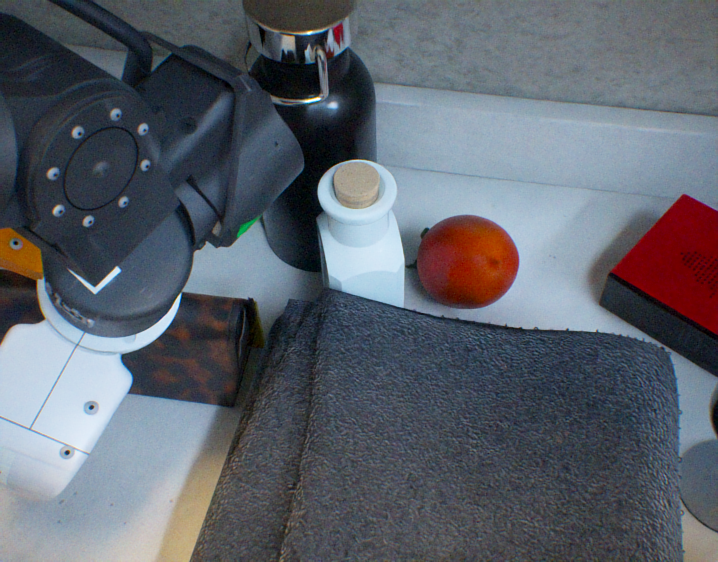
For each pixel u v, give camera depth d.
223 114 0.359
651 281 0.555
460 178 0.650
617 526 0.406
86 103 0.290
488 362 0.458
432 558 0.403
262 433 0.442
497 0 0.556
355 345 0.462
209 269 0.610
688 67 0.571
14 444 0.414
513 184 0.645
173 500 0.520
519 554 0.404
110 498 0.522
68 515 0.517
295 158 0.396
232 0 0.593
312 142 0.510
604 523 0.408
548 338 0.465
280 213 0.568
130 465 0.533
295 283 0.602
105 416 0.426
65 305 0.369
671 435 0.435
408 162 0.651
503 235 0.537
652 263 0.563
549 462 0.427
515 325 0.579
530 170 0.635
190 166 0.358
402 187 0.647
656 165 0.611
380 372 0.454
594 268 0.603
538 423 0.437
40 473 0.419
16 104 0.278
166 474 0.529
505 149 0.624
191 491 0.523
